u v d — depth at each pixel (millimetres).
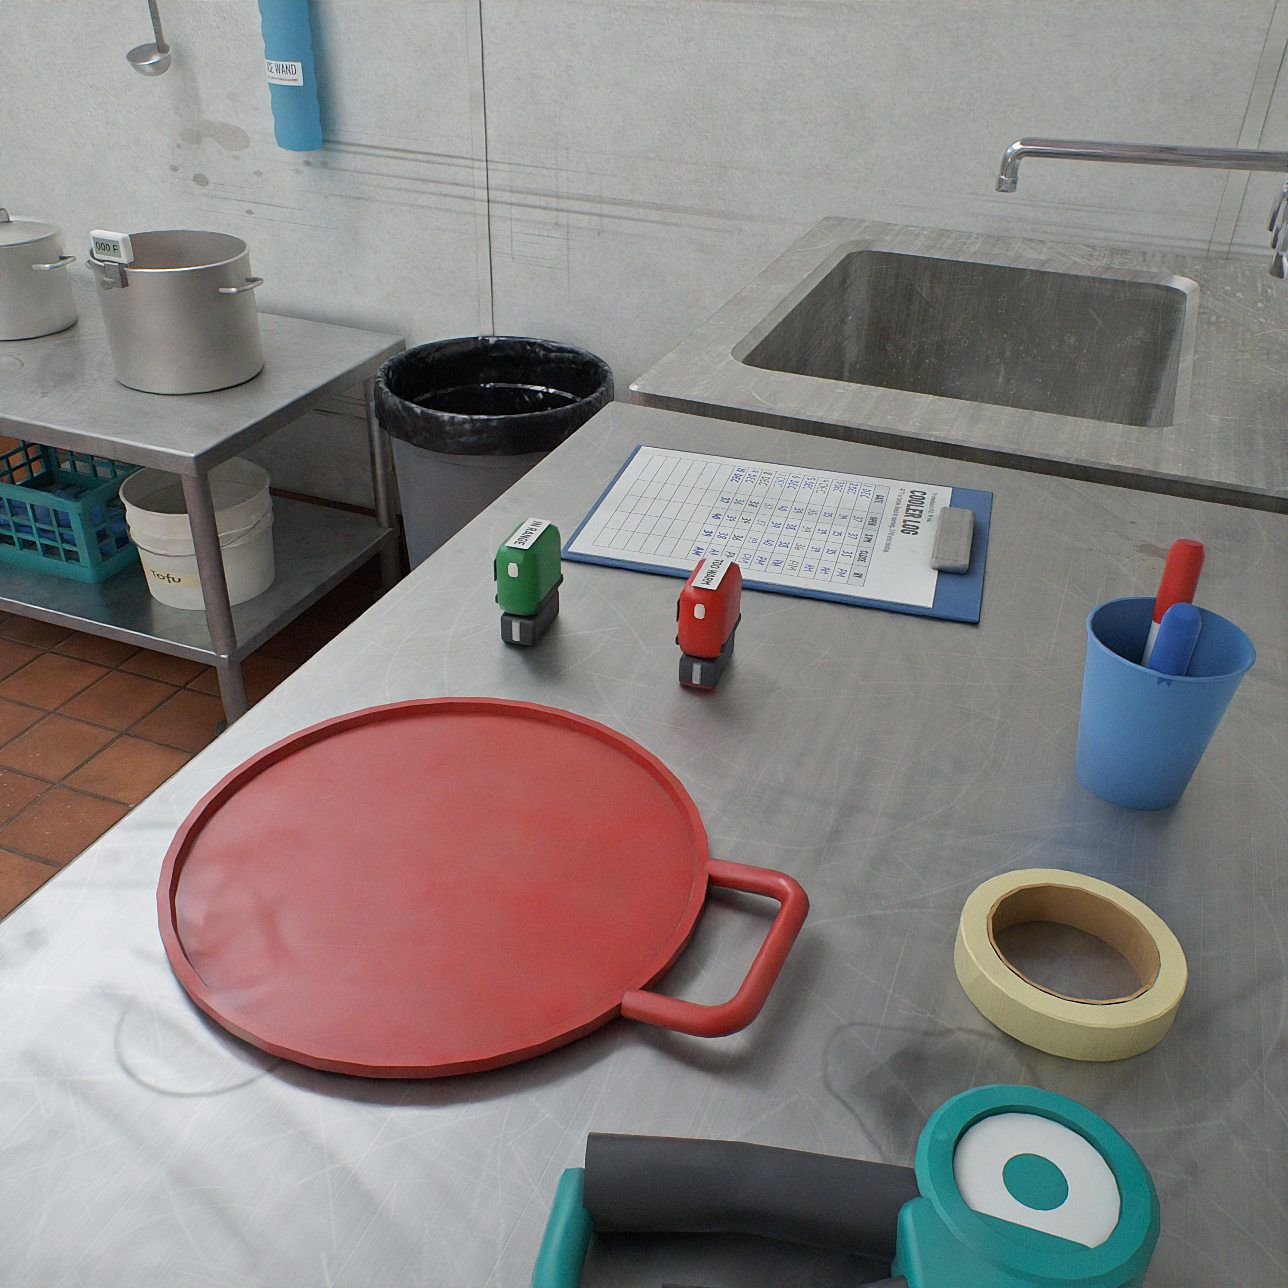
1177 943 610
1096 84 1837
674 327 2258
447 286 2388
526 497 1064
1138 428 1229
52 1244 492
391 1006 586
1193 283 1663
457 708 785
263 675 2440
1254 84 1766
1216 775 764
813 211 2070
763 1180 483
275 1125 539
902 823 717
